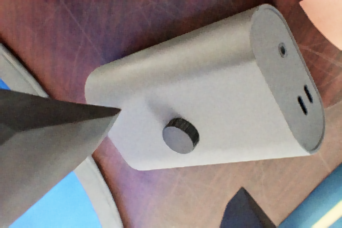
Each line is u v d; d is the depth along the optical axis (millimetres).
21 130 79
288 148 162
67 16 232
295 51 170
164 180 277
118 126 210
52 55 260
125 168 293
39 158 97
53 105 106
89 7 219
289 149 163
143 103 190
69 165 127
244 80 153
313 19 158
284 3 164
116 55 230
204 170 250
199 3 184
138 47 218
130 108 197
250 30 147
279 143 163
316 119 174
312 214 223
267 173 224
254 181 233
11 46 276
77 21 230
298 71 169
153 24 204
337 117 182
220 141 179
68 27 237
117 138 216
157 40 209
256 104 157
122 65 197
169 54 174
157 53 181
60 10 232
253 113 160
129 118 201
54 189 287
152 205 304
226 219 145
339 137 188
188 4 187
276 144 164
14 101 91
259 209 134
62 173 126
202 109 173
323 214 219
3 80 274
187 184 267
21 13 251
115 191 319
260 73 148
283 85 158
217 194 257
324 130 177
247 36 147
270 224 125
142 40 214
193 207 278
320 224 225
